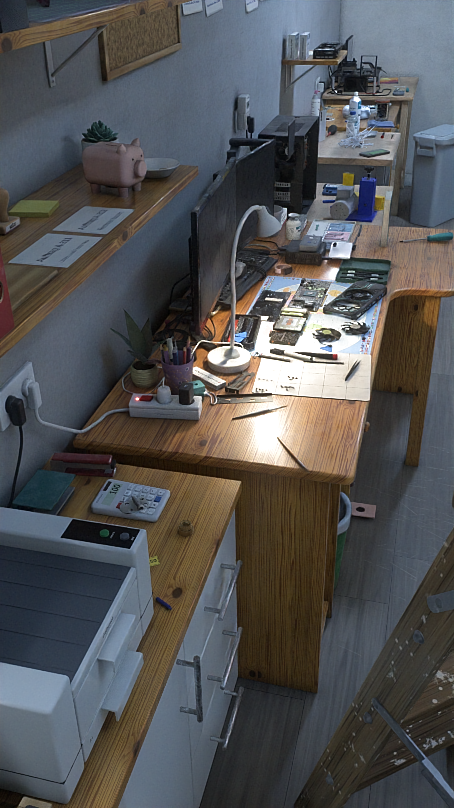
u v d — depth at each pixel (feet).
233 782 6.166
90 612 3.806
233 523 5.757
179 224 8.524
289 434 6.005
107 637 3.766
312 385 6.637
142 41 6.842
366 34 18.883
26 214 4.823
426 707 4.591
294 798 6.046
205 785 5.850
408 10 18.415
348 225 10.212
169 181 5.480
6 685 3.326
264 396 6.501
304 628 6.491
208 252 6.788
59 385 6.054
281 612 6.465
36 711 3.226
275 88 12.582
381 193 12.829
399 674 4.242
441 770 6.227
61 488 5.321
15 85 4.960
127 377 6.836
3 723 3.327
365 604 7.745
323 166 13.600
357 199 11.646
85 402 6.580
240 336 7.280
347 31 18.954
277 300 8.177
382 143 14.131
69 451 6.378
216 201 6.940
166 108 7.709
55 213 4.890
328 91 17.663
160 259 8.040
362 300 7.967
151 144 7.415
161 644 4.335
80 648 3.616
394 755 5.346
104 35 6.035
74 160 5.874
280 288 8.475
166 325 7.506
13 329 3.449
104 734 3.861
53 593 3.922
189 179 5.663
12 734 3.352
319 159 13.434
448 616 3.737
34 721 3.262
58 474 5.461
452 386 11.406
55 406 6.028
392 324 10.768
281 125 11.404
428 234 9.885
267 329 7.601
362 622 7.546
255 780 6.177
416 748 4.200
